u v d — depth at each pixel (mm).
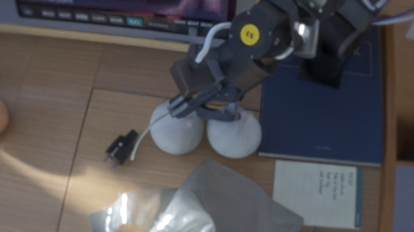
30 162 859
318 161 866
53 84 924
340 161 864
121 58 947
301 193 834
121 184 846
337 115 885
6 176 847
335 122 879
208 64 661
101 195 837
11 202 827
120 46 958
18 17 889
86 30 895
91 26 886
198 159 867
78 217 820
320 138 866
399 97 1267
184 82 633
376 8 750
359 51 941
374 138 867
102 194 838
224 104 910
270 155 868
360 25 774
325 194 833
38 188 839
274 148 858
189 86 632
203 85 641
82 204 830
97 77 930
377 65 929
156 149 873
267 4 589
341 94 902
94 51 954
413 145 1511
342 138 867
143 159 865
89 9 841
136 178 851
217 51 693
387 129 872
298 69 922
